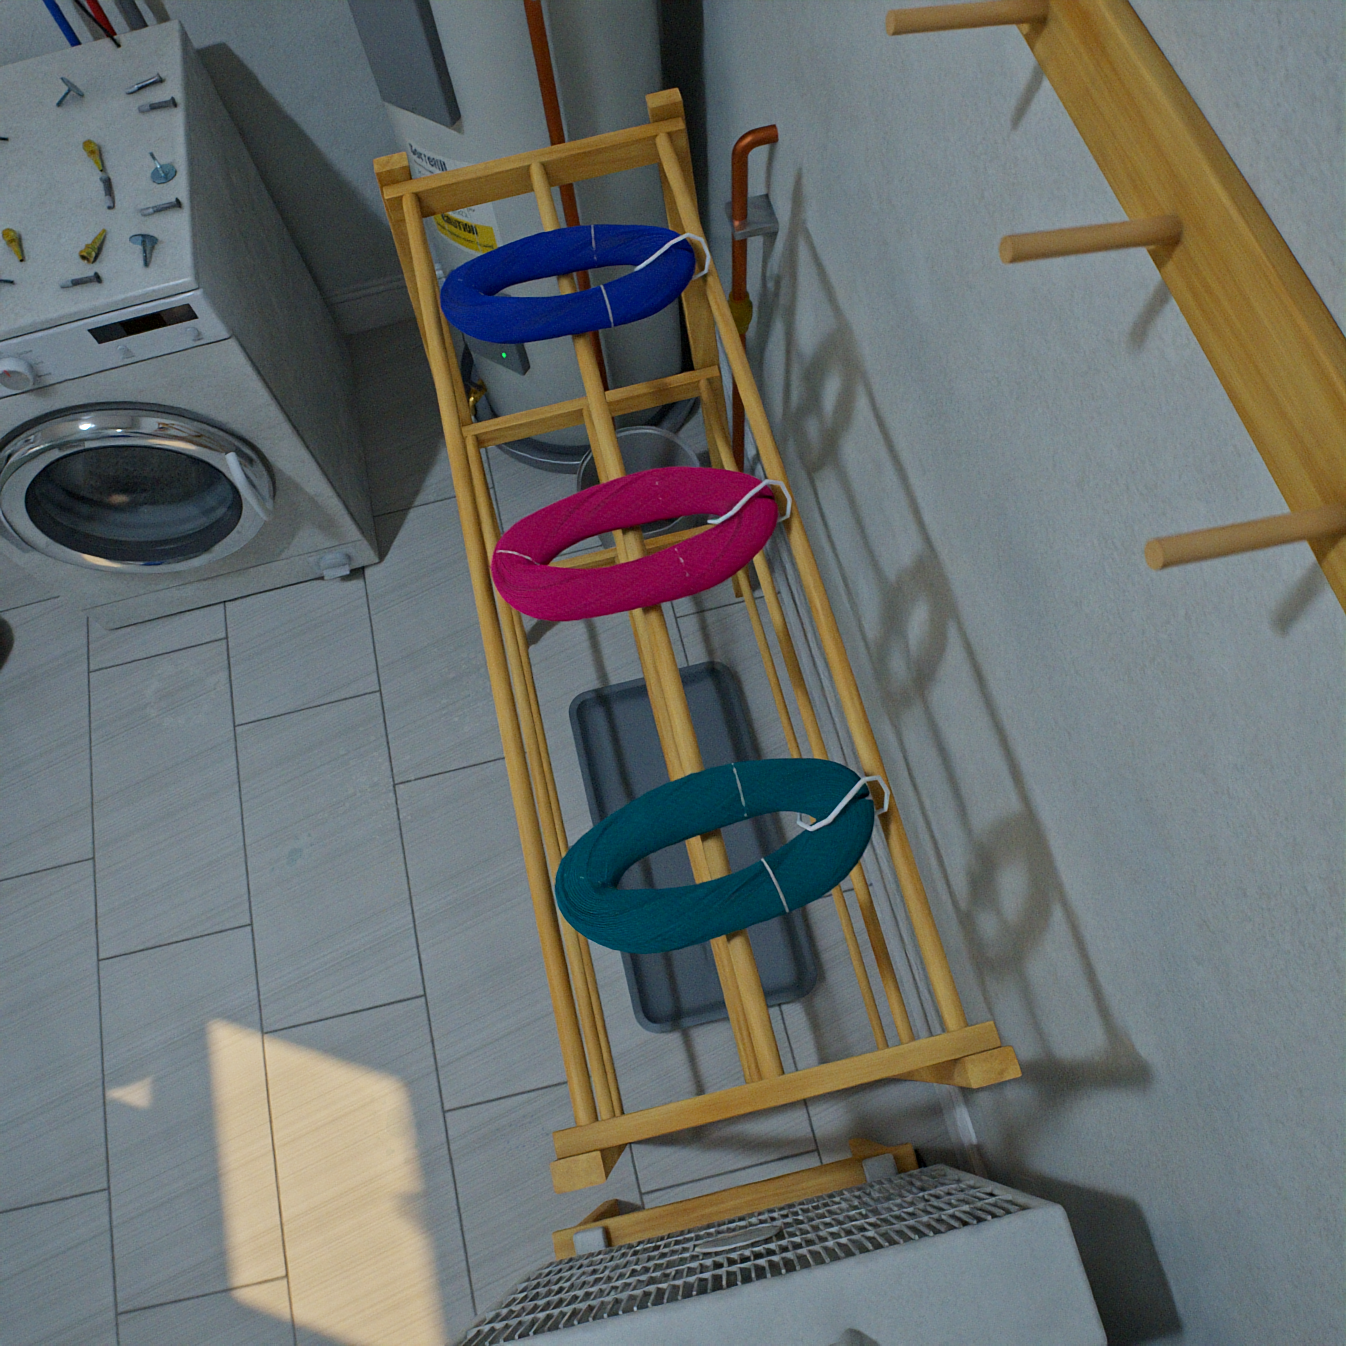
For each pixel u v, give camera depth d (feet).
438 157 5.067
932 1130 5.602
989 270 2.630
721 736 6.508
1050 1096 3.791
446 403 3.028
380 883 6.343
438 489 7.359
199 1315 5.522
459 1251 5.556
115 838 6.580
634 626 5.703
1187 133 1.643
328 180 6.706
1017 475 2.782
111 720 6.889
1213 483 1.904
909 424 3.573
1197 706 2.152
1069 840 3.039
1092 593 2.512
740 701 6.479
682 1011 5.910
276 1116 5.883
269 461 5.863
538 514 2.757
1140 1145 3.019
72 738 6.863
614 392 4.609
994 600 3.183
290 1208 5.696
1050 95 2.116
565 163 3.392
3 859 6.584
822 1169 4.337
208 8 5.519
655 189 5.657
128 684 6.979
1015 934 3.767
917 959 5.525
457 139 4.897
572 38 4.476
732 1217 4.211
